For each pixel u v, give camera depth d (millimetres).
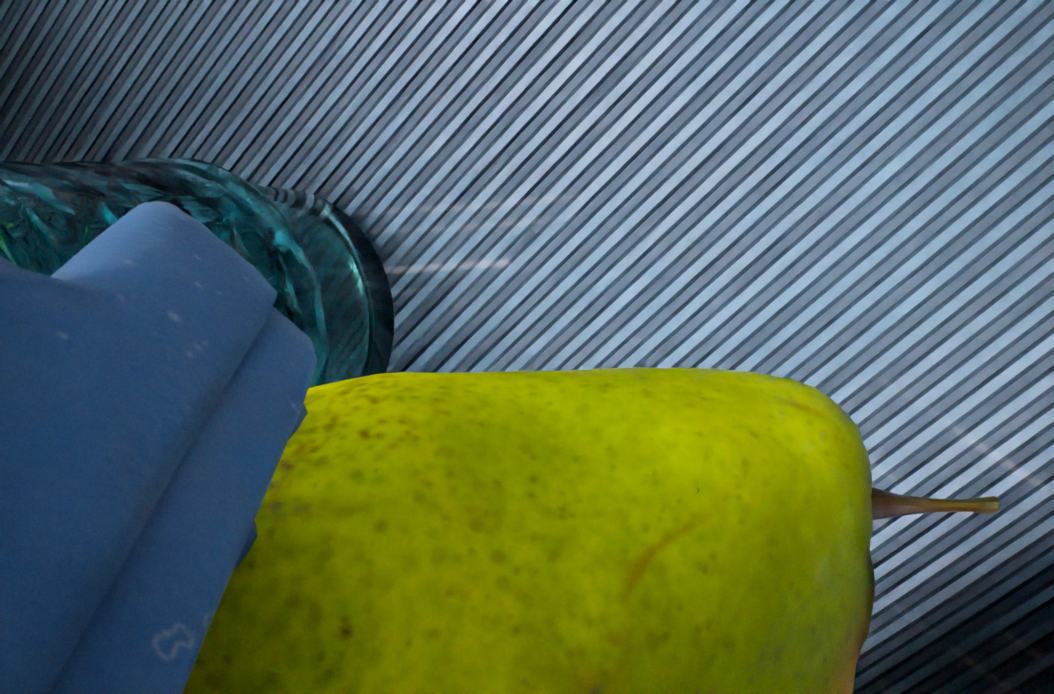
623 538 60
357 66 219
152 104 244
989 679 187
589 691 53
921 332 182
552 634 55
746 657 60
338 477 60
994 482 181
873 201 182
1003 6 169
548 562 58
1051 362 174
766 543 62
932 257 180
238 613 53
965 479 183
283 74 227
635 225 200
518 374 75
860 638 70
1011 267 175
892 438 187
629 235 201
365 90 220
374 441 63
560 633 55
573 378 74
